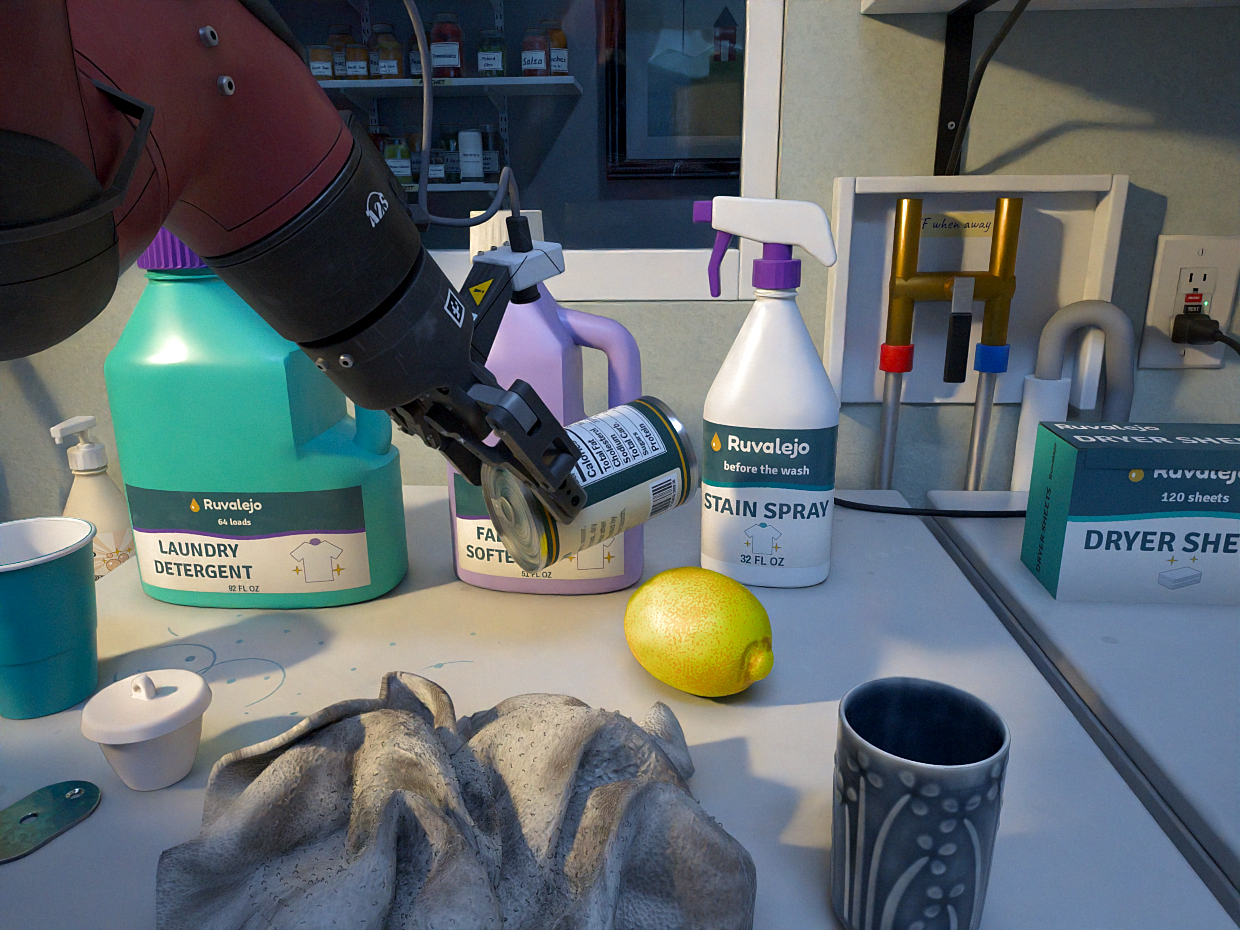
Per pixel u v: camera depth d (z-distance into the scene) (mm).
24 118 190
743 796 437
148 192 257
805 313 884
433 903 319
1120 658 562
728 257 893
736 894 338
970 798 309
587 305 895
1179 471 608
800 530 650
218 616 631
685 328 896
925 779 308
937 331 876
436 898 320
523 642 590
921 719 364
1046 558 661
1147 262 851
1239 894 401
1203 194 831
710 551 678
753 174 868
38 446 975
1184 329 847
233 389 592
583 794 377
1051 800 432
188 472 611
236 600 637
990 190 809
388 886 336
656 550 740
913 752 369
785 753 471
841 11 805
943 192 813
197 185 317
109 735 420
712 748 475
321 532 623
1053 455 651
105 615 635
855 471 928
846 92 824
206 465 608
